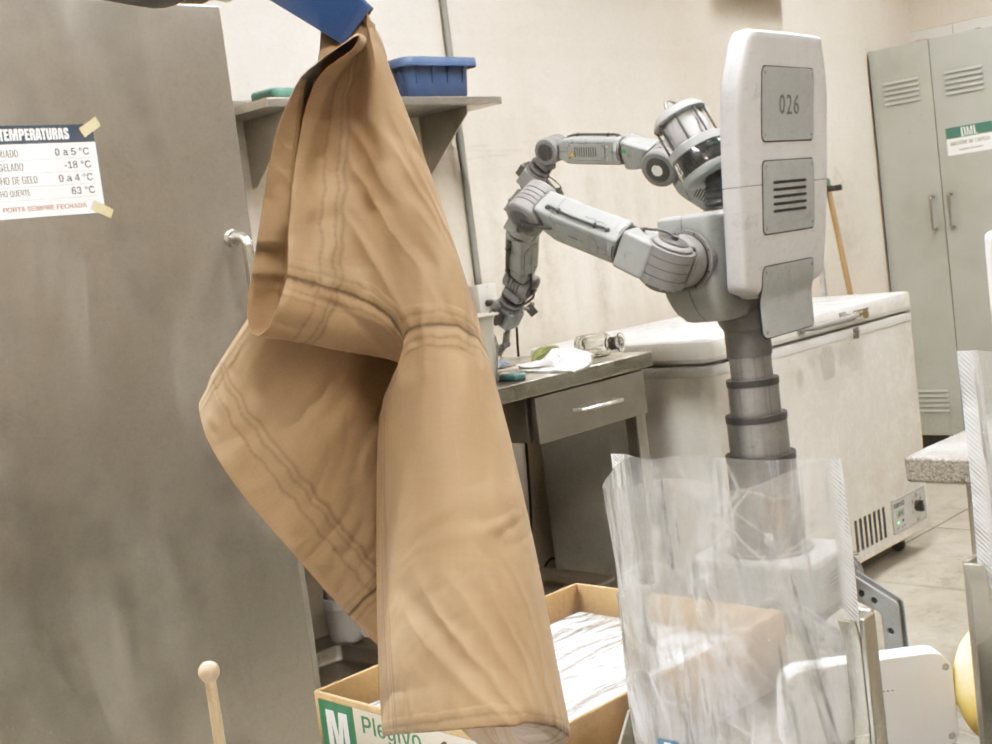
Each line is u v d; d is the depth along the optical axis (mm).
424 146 3667
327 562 549
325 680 2954
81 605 2104
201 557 2270
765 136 2729
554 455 3804
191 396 2264
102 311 2146
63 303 2096
